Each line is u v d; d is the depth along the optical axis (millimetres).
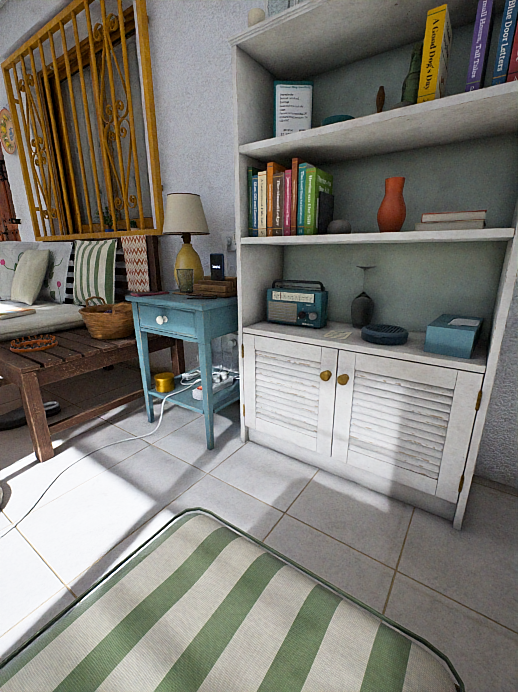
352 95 1085
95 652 311
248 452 1301
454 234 770
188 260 1449
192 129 1516
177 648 314
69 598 754
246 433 1363
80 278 1908
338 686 293
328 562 839
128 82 1607
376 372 960
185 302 1159
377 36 932
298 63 1064
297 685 291
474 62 702
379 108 1004
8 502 1045
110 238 1839
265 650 313
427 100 767
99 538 912
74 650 313
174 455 1284
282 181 1020
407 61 979
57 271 2092
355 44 968
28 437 1413
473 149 940
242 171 1079
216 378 1453
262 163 1160
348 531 932
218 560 408
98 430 1467
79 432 1451
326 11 834
